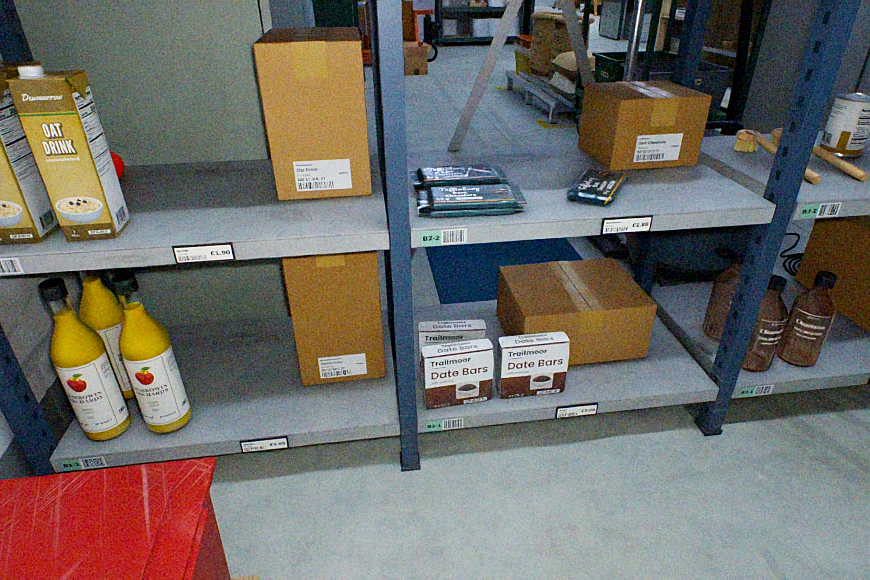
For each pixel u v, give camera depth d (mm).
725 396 1096
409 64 4879
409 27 5886
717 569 891
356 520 974
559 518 975
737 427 1164
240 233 812
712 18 4630
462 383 1020
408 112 3677
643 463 1081
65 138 722
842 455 1096
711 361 1158
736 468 1069
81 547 578
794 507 992
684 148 1048
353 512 988
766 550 920
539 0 12825
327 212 879
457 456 1100
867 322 1241
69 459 942
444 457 1098
